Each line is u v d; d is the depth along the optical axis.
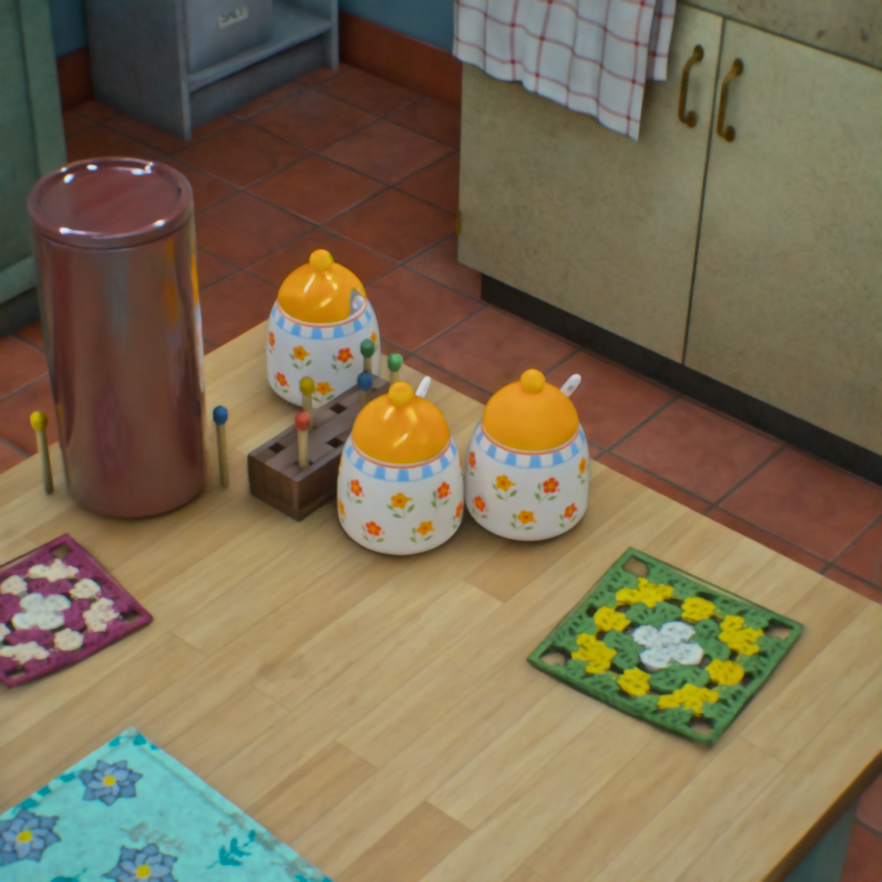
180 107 3.701
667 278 2.891
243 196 3.575
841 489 2.873
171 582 1.406
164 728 1.284
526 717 1.299
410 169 3.670
